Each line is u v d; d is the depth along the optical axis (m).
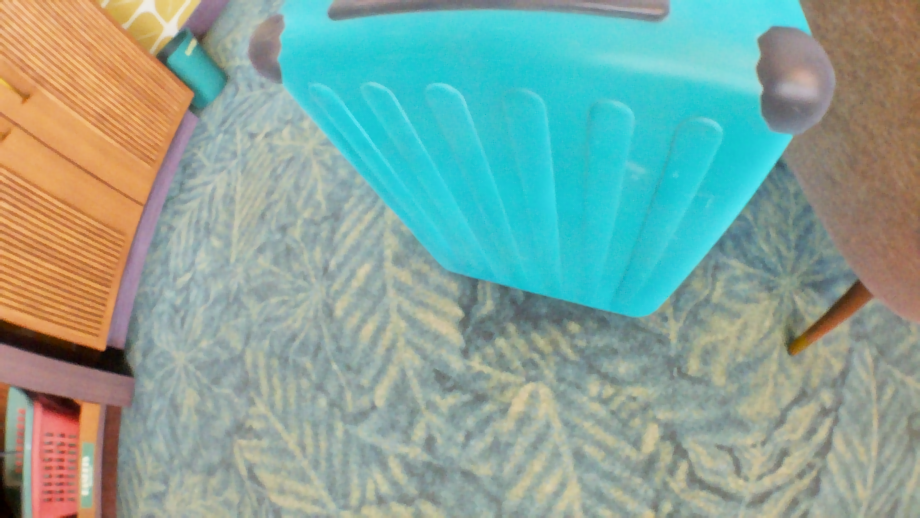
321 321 0.741
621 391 0.547
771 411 0.454
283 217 0.874
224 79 1.226
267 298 0.801
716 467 0.454
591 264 0.378
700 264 0.578
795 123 0.128
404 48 0.192
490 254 0.470
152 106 0.932
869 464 0.342
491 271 0.534
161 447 0.742
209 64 1.139
